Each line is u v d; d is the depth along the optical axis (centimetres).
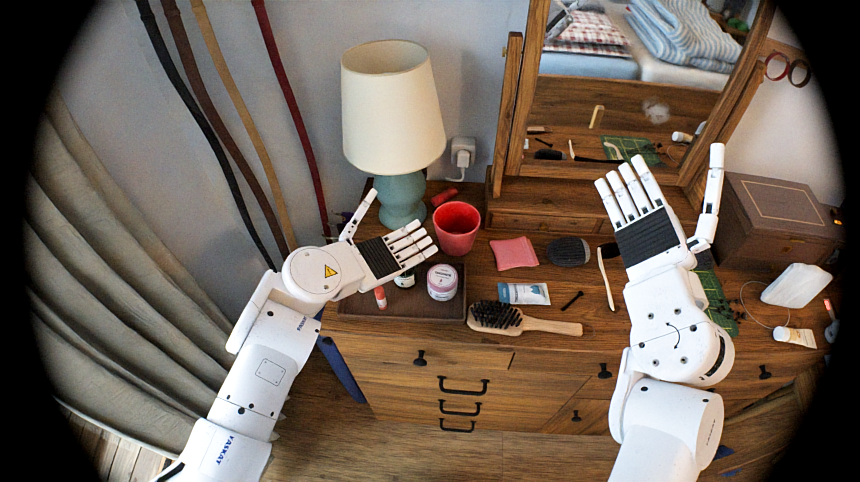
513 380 87.8
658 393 34.4
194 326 88.7
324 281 47.8
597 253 80.9
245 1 72.0
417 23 73.8
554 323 72.0
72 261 55.1
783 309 73.0
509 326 71.7
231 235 128.8
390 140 65.9
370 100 61.5
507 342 70.9
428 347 77.2
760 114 78.7
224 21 75.5
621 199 49.0
